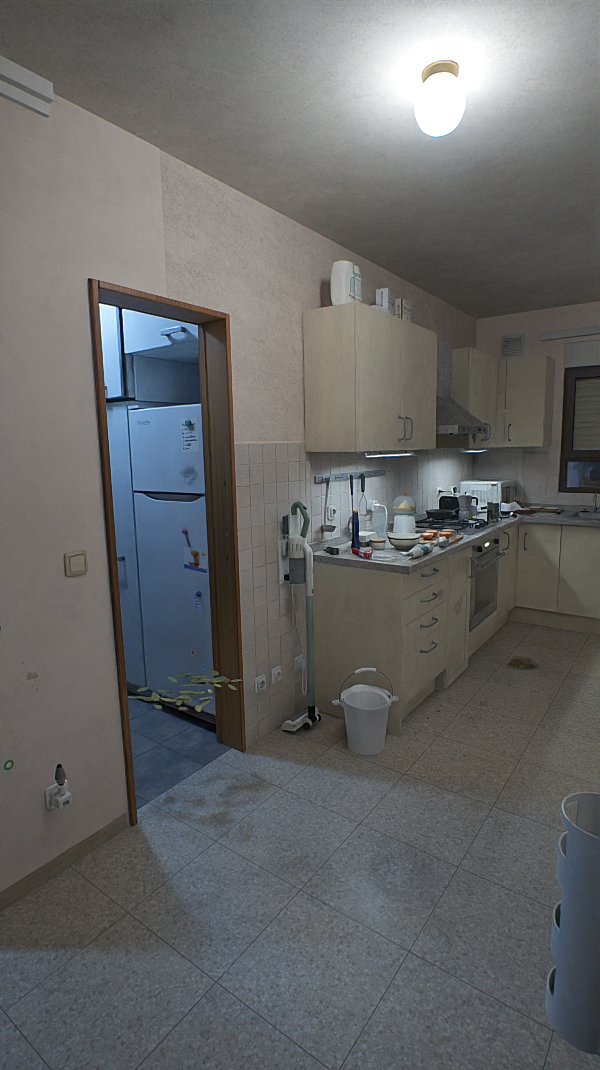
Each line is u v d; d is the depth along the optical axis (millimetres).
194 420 2574
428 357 3282
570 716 2918
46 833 1839
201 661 2784
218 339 2368
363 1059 1283
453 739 2721
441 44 1489
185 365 3156
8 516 1660
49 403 1737
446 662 3225
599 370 4346
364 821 2134
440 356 3611
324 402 2773
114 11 1348
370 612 2760
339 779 2412
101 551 1935
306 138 1952
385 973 1502
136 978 1499
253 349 2508
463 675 3478
